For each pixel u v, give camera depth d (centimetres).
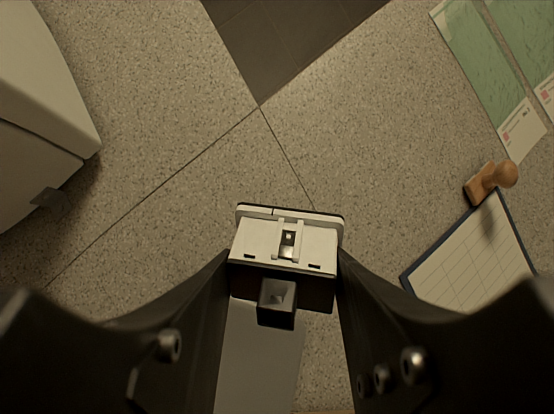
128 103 40.3
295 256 12.9
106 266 38.3
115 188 39.2
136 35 41.2
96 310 37.6
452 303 42.1
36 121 26.1
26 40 29.4
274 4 139.8
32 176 31.2
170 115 40.8
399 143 43.9
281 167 41.7
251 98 42.1
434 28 46.2
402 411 6.9
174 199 39.9
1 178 28.6
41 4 40.2
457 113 45.3
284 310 12.0
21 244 37.2
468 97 45.8
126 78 40.6
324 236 13.9
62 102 30.0
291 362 34.3
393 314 7.6
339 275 13.0
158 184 39.8
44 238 37.6
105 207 38.9
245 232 14.1
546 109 47.1
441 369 5.3
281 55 138.0
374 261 42.0
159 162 40.1
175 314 7.8
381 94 44.2
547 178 46.3
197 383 9.4
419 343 6.2
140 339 5.9
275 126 42.2
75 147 33.3
